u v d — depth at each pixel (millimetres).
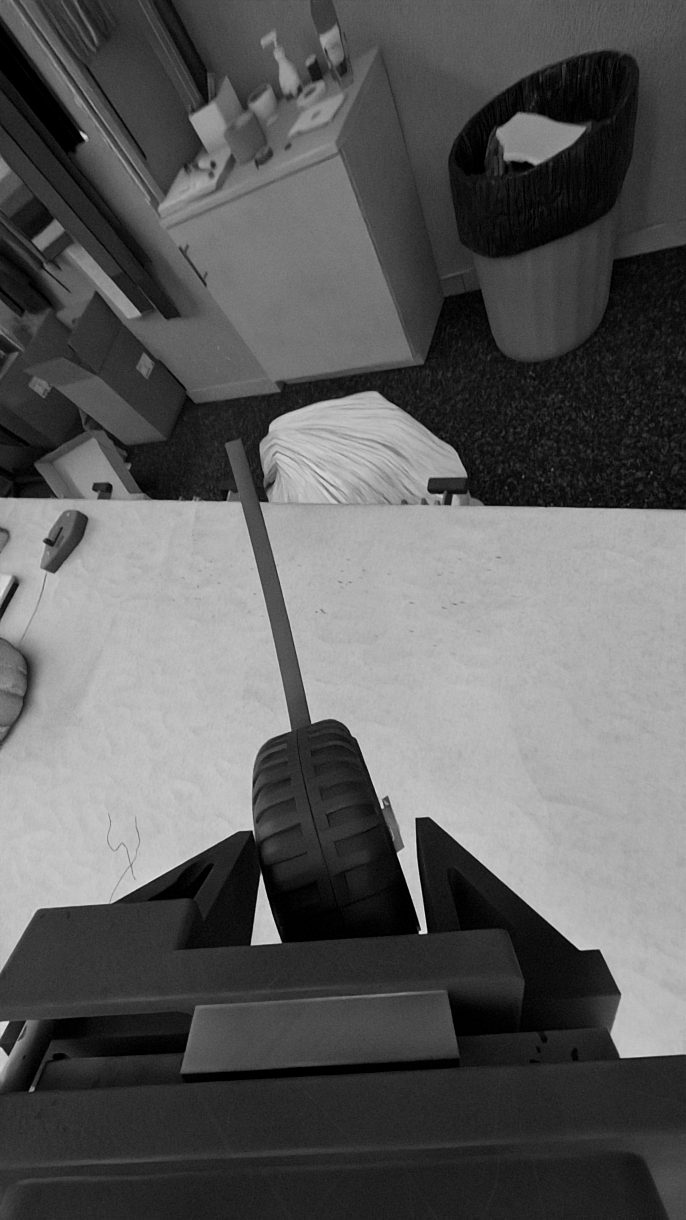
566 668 392
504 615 432
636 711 358
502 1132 55
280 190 1292
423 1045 65
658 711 352
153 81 1433
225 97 1364
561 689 387
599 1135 54
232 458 227
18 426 2838
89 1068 71
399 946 75
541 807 361
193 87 1481
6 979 76
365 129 1246
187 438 2315
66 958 78
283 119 1348
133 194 1460
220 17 1309
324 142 1165
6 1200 57
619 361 1416
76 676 673
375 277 1448
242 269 1562
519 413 1503
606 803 344
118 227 1546
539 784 368
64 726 643
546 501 1345
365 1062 64
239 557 619
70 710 650
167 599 650
